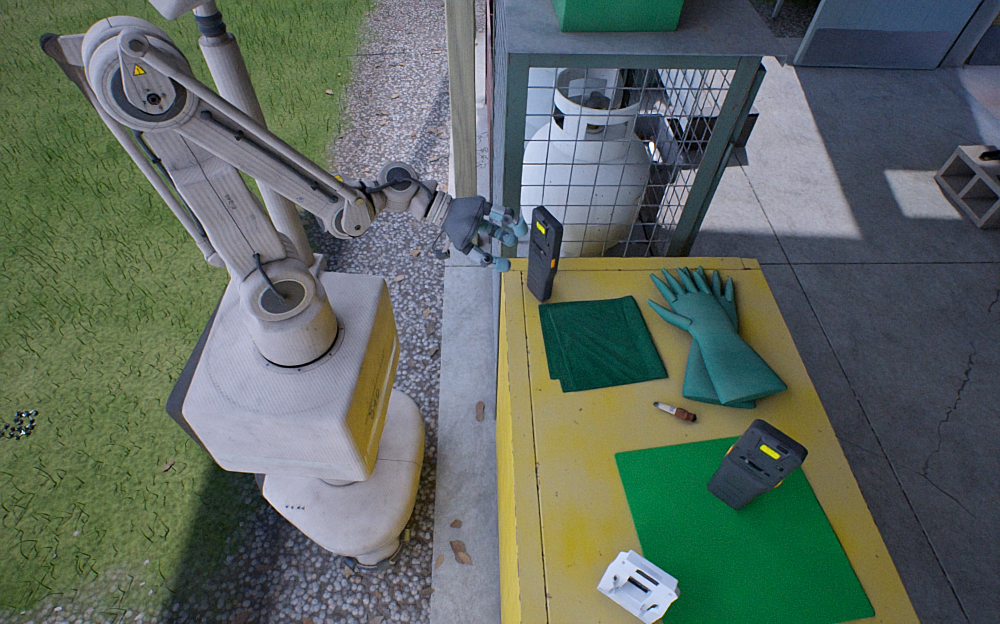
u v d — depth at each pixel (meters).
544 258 0.977
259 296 0.857
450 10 1.613
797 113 3.191
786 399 0.952
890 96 3.348
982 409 1.980
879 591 0.763
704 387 0.938
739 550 0.789
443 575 1.574
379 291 1.137
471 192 2.158
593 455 0.875
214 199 0.733
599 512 0.819
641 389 0.955
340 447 1.020
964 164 2.752
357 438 1.030
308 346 0.979
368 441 1.112
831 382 2.031
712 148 1.037
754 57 0.898
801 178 2.803
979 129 3.148
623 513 0.819
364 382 1.048
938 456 1.858
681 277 1.094
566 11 0.872
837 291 2.319
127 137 0.714
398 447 1.540
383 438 1.555
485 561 1.601
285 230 1.061
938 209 2.683
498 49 1.476
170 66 0.563
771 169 2.842
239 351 1.031
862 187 2.773
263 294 0.857
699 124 2.802
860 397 1.994
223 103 0.619
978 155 2.647
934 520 1.721
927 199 2.729
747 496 0.776
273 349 0.962
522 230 0.954
